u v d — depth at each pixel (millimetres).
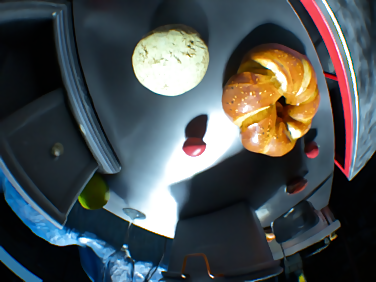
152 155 162
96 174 170
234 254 139
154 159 165
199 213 242
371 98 90
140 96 123
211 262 142
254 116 100
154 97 124
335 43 82
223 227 190
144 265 307
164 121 137
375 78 69
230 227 183
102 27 84
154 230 316
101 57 100
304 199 242
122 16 81
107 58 102
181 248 190
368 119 111
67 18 64
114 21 83
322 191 234
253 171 176
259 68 84
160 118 135
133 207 241
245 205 200
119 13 79
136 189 203
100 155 141
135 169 177
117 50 98
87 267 251
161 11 82
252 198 215
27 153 54
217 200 214
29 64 66
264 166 171
